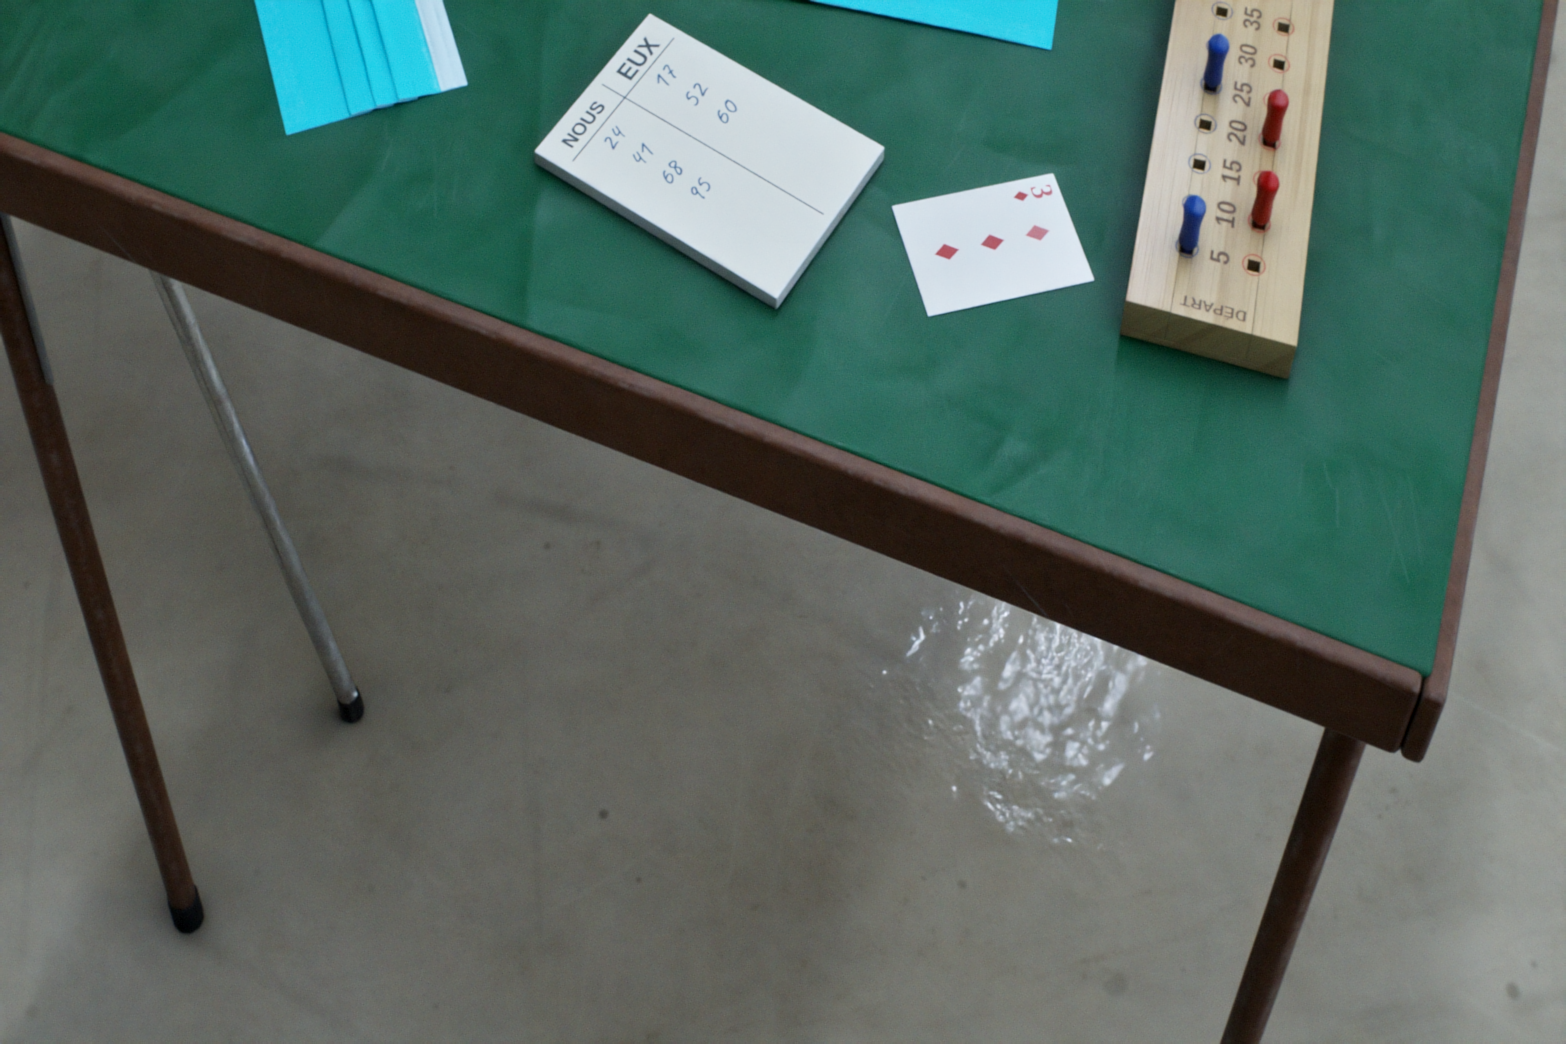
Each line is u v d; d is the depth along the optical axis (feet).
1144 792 5.876
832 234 3.573
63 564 6.111
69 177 3.590
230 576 6.114
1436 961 5.644
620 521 6.269
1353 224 3.638
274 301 3.592
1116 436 3.379
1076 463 3.349
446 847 5.702
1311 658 3.203
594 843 5.728
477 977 5.515
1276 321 3.427
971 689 6.024
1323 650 3.195
